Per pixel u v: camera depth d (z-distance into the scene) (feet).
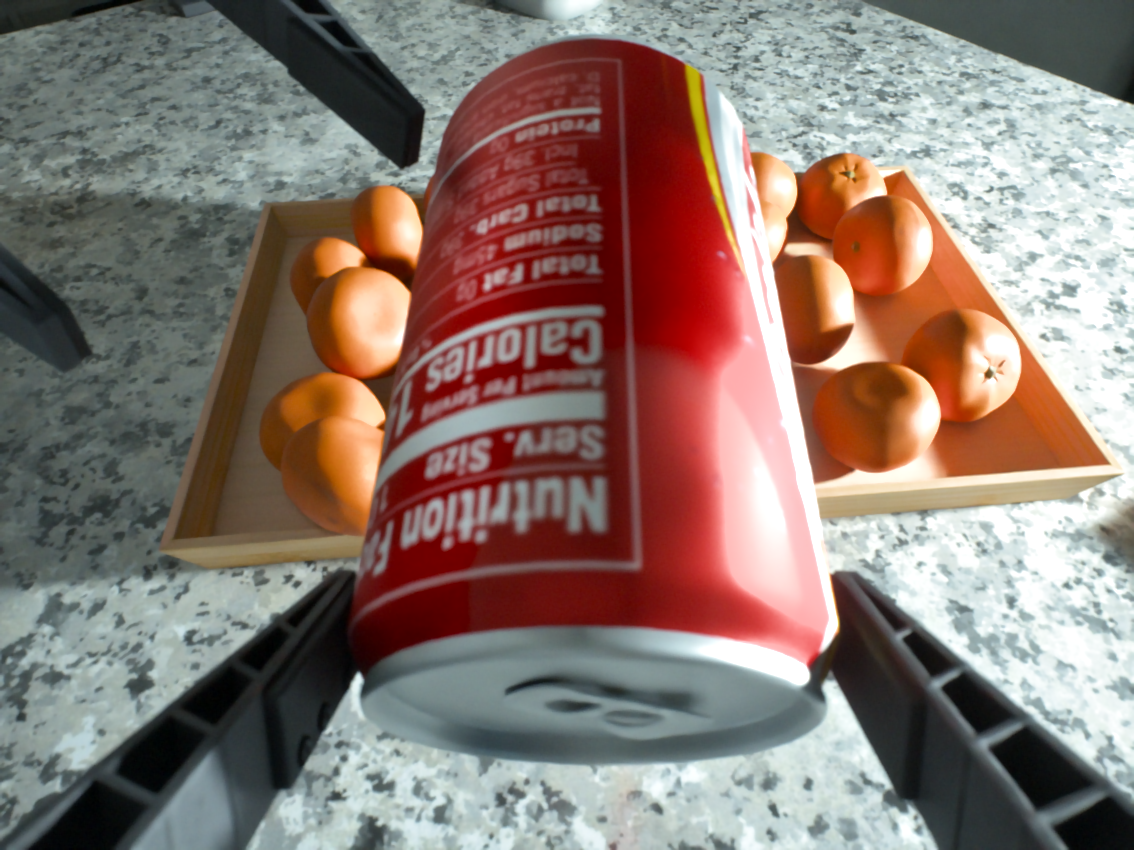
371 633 0.292
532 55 0.440
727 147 0.428
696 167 0.392
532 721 0.371
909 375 1.057
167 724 0.251
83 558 1.061
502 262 0.346
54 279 1.469
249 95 1.958
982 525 1.083
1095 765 0.870
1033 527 1.080
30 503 1.123
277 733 0.271
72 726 0.909
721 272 0.353
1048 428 1.135
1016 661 0.951
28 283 0.336
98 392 1.271
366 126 0.475
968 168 1.699
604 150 0.379
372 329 1.088
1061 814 0.200
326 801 0.852
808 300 1.134
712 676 0.300
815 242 1.473
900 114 1.862
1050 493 1.080
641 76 0.421
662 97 0.415
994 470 1.108
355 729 0.904
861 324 1.317
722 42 2.140
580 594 0.251
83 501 1.125
